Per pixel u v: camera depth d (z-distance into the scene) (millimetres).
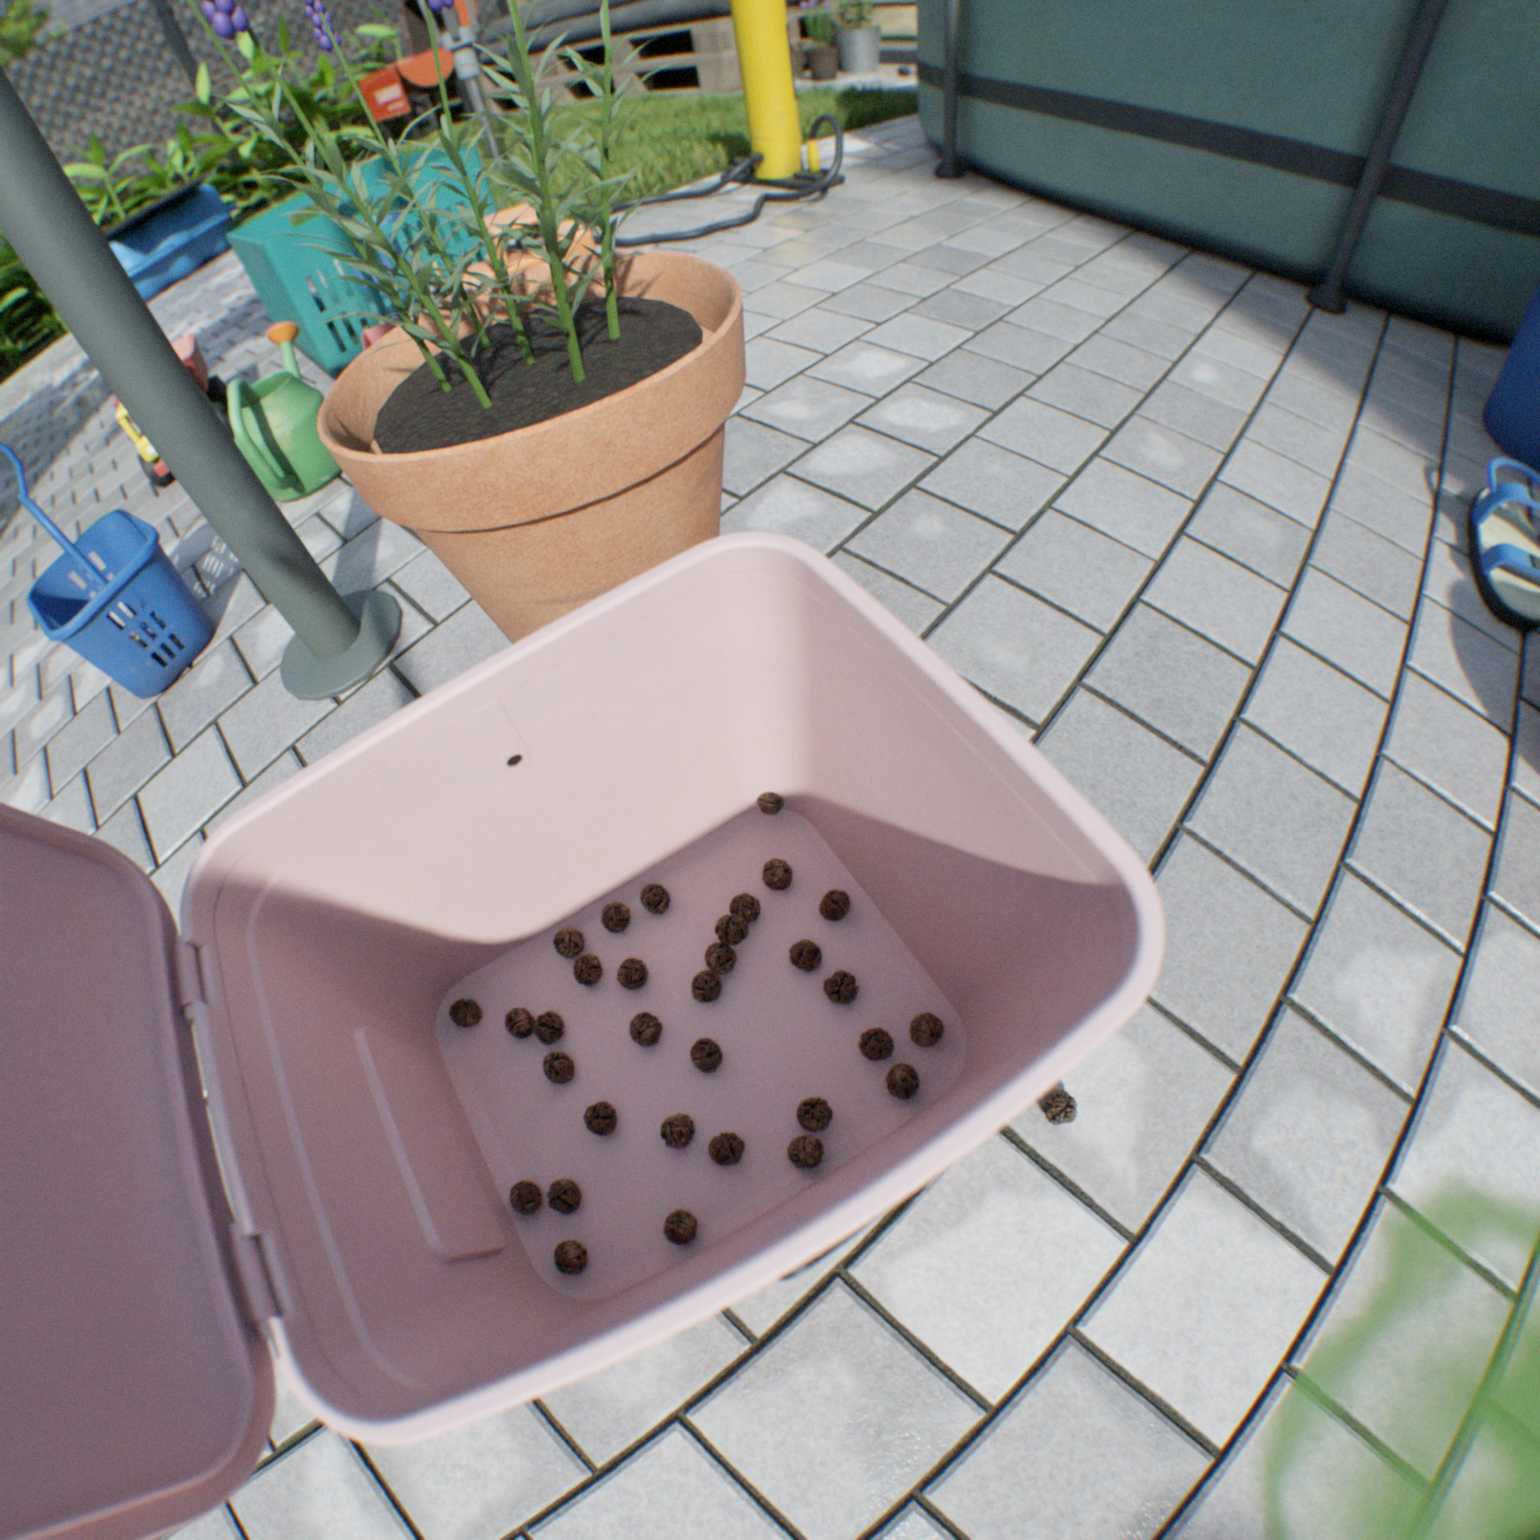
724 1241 234
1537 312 339
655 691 283
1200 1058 269
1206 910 306
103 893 190
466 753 255
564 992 361
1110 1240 239
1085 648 410
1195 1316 208
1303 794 321
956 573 466
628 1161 307
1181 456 491
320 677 534
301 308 819
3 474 1366
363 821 252
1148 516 461
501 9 3001
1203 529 443
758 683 305
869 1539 193
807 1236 127
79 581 802
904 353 650
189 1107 166
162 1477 88
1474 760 294
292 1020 229
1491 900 254
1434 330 550
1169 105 595
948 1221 264
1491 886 255
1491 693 310
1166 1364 201
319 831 244
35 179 225
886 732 244
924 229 858
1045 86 722
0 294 2268
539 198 238
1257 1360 188
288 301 829
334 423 345
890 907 325
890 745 246
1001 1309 236
